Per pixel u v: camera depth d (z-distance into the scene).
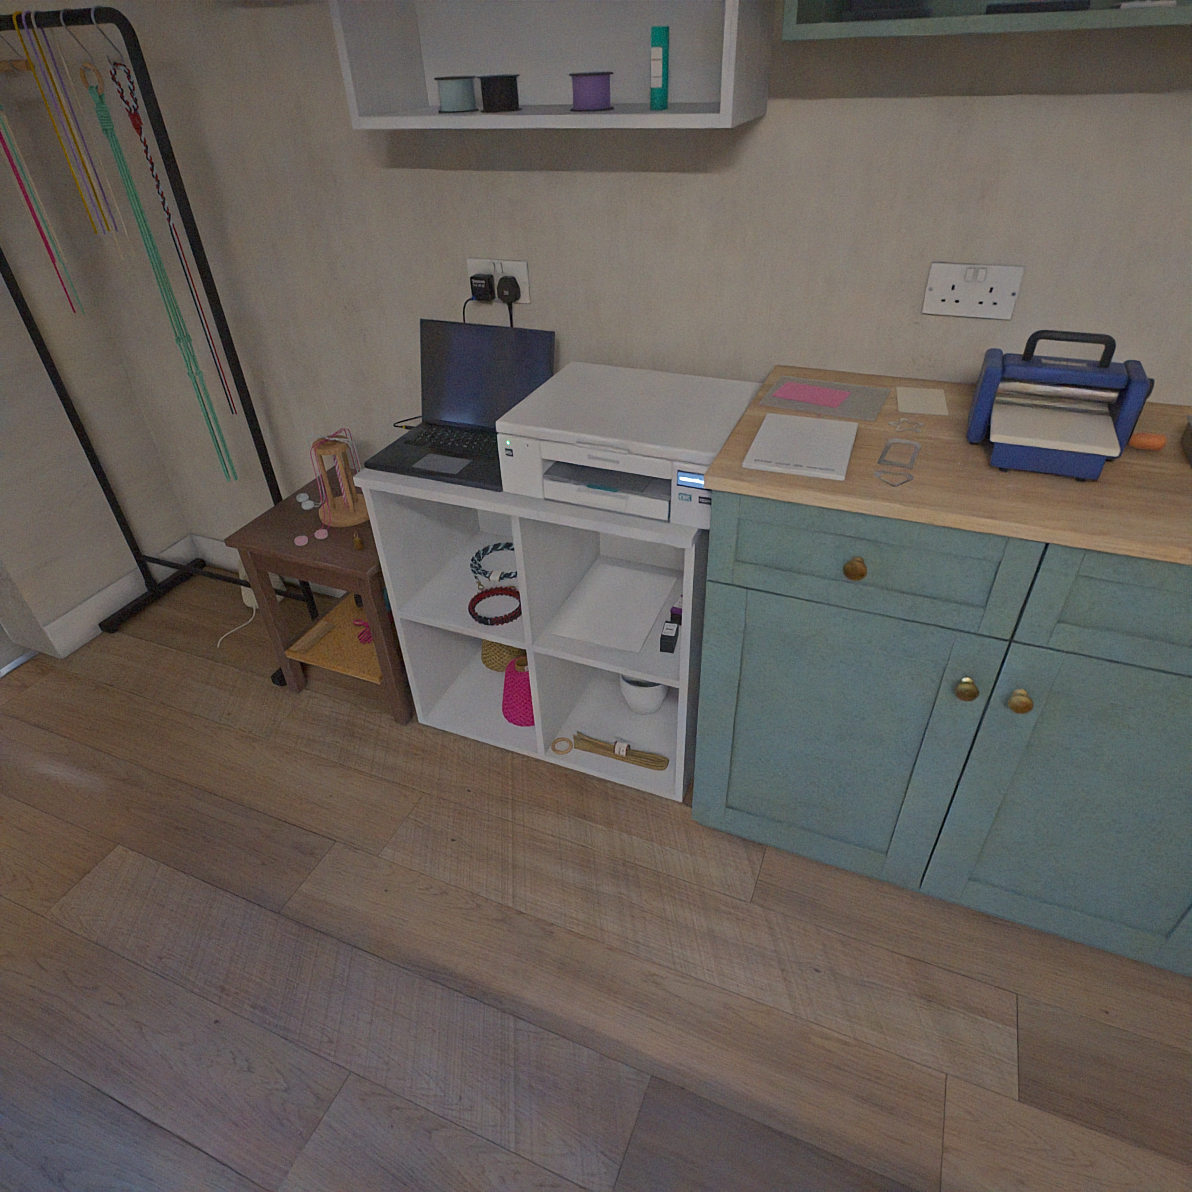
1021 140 1.180
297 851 1.706
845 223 1.336
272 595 1.951
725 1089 1.289
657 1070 1.317
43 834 1.768
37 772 1.923
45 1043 1.390
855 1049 1.332
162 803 1.829
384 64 1.360
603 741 1.913
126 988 1.467
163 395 2.287
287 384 2.066
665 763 1.821
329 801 1.815
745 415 1.320
